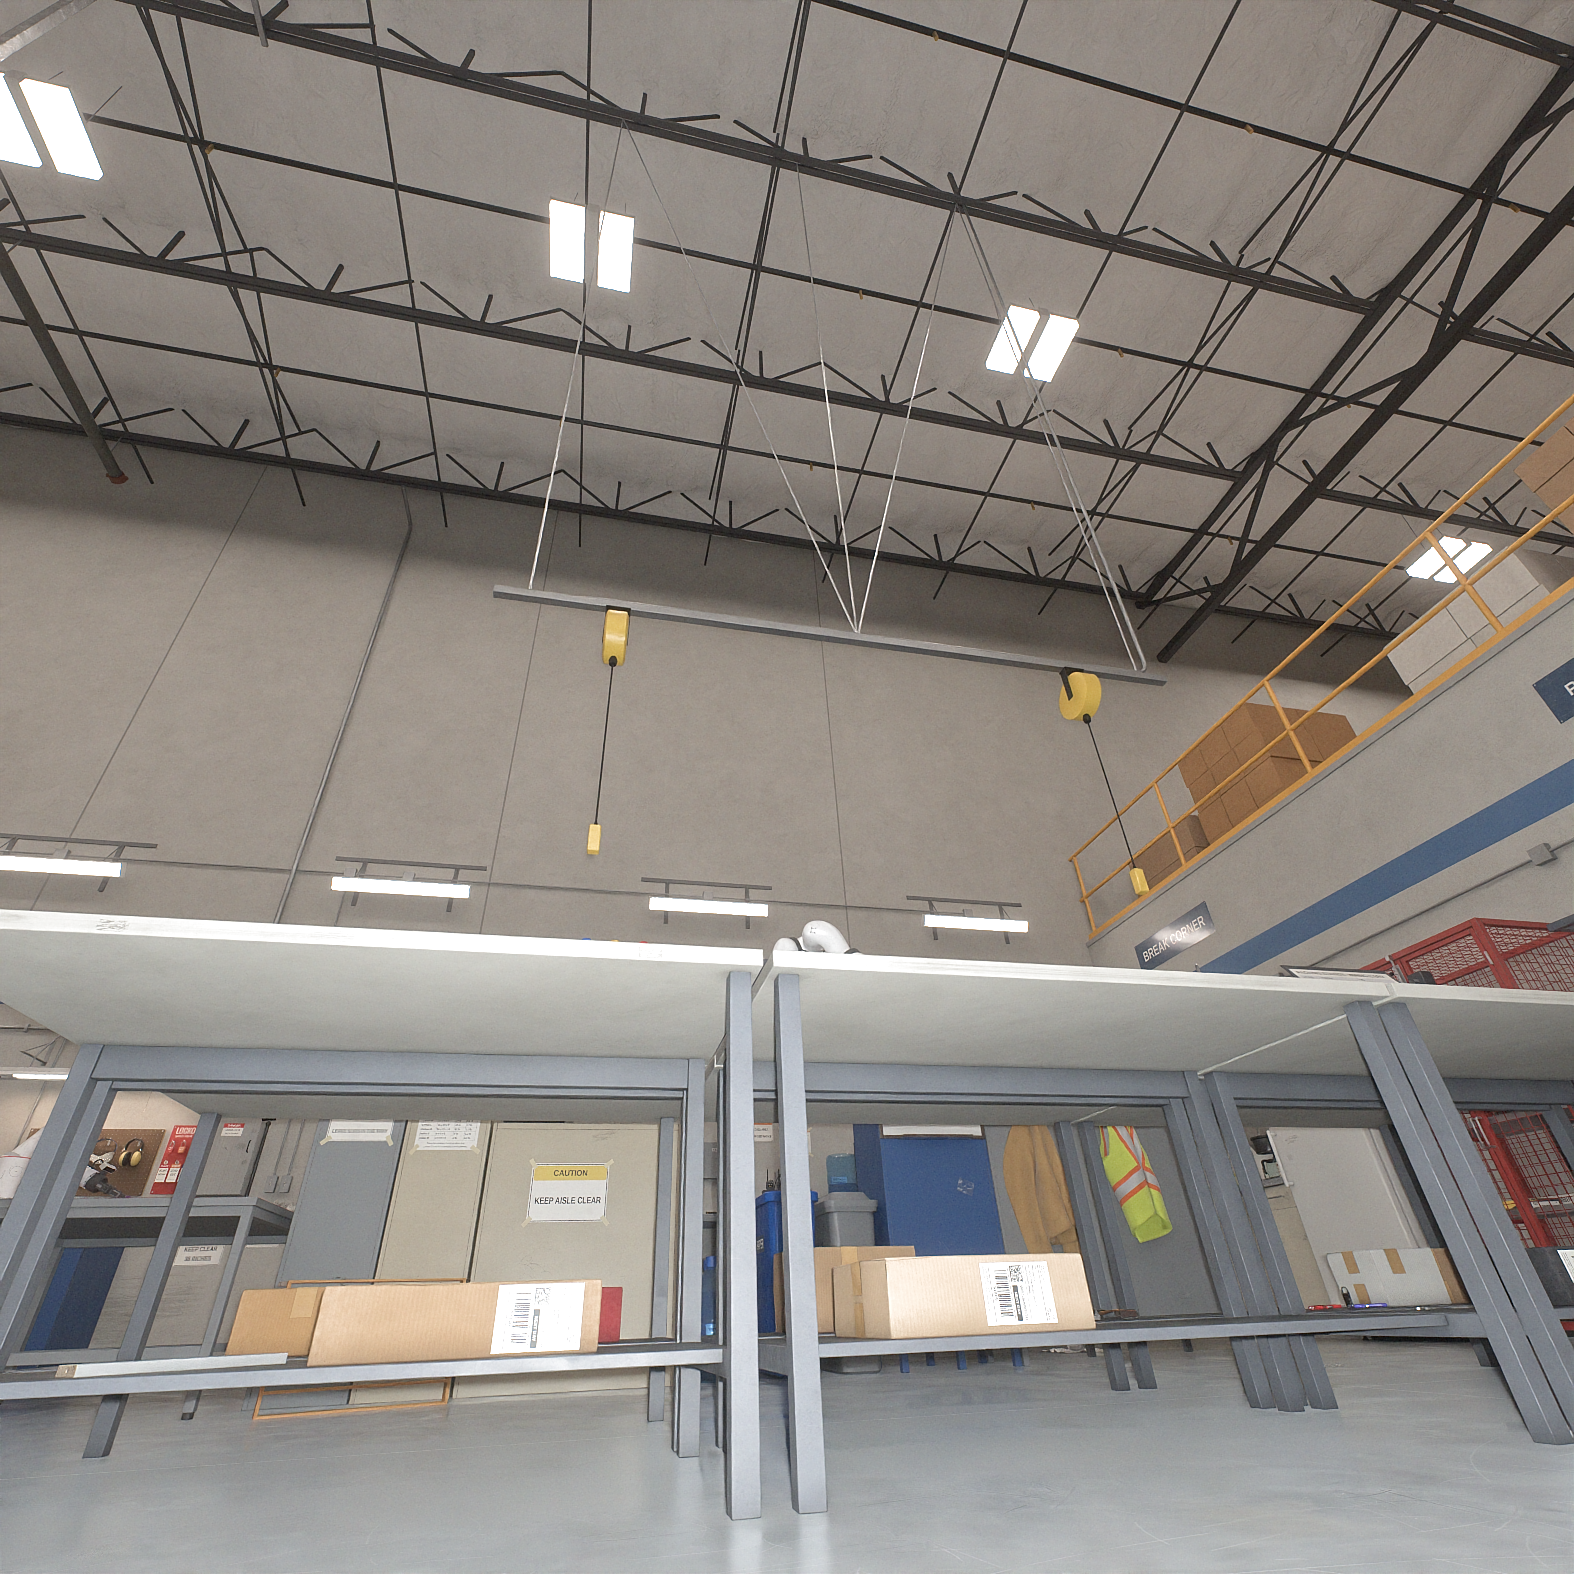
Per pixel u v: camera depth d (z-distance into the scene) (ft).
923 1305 4.864
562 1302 4.580
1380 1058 5.968
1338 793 19.558
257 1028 5.885
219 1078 6.126
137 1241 13.436
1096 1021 6.439
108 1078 5.984
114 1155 19.440
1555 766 15.089
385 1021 5.848
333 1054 6.387
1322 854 19.840
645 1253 12.049
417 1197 11.818
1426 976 6.475
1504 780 15.933
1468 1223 5.363
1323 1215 16.178
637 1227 12.216
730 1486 3.814
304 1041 6.185
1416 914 17.307
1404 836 17.834
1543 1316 5.118
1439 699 17.349
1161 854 27.760
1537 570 17.303
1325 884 19.680
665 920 26.010
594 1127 12.858
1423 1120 5.731
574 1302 4.596
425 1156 12.130
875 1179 13.736
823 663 34.166
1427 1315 5.363
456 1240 11.630
